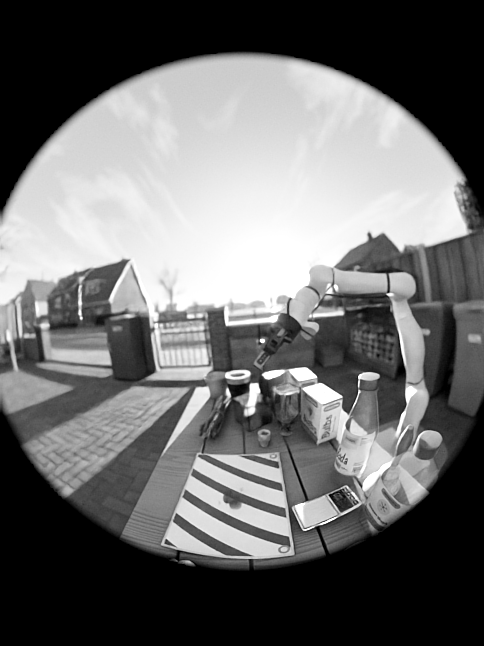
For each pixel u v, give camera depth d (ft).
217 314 9.576
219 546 0.326
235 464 1.043
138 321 8.945
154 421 4.561
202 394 2.419
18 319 8.914
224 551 0.291
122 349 7.927
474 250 1.986
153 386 7.422
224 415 1.701
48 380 6.010
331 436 1.171
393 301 1.656
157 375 8.997
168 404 5.767
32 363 8.240
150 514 0.488
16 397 2.887
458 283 2.978
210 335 9.580
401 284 1.418
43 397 4.113
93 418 4.016
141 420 4.528
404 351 1.518
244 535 0.411
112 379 7.923
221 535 0.409
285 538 0.360
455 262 2.966
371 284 1.549
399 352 5.181
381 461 0.725
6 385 3.149
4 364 5.611
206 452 1.211
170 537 0.339
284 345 8.385
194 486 0.801
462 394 1.784
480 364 1.361
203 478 0.888
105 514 0.931
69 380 6.799
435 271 4.031
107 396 5.866
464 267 2.608
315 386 1.457
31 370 6.680
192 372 9.478
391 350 5.850
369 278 1.558
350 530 0.289
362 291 1.624
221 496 0.724
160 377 8.672
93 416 4.141
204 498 0.699
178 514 0.534
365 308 8.971
